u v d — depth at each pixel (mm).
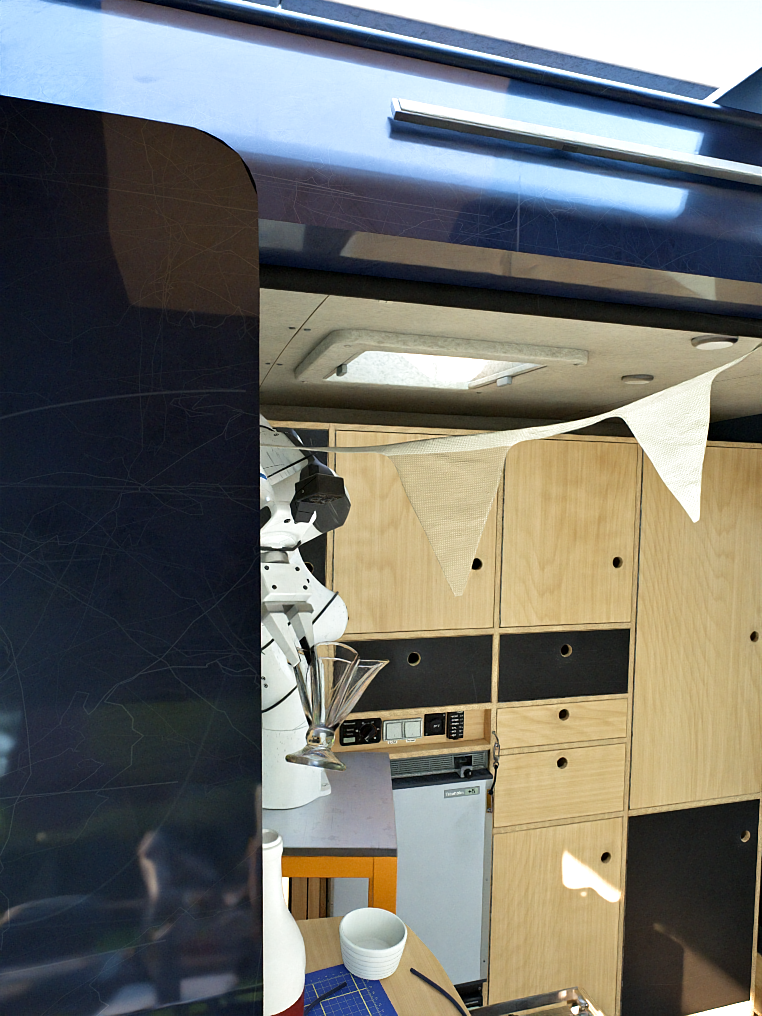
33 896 229
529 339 1142
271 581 787
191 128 289
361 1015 785
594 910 1901
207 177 288
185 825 245
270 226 419
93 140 277
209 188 287
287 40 494
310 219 416
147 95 414
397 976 852
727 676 1990
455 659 1743
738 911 2046
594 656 1859
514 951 1835
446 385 1612
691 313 596
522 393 1802
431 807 1712
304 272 500
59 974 227
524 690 1804
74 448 255
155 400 267
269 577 789
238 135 415
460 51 531
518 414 2172
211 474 268
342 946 855
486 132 481
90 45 428
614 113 566
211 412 272
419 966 870
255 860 250
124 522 256
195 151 288
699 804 1985
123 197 276
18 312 256
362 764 1420
